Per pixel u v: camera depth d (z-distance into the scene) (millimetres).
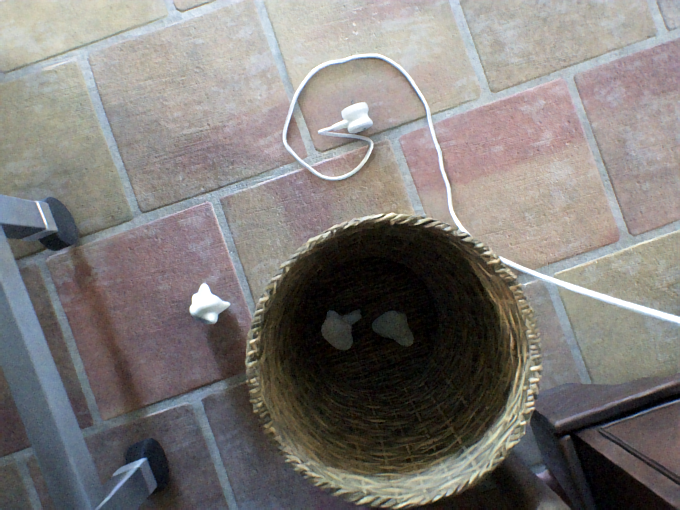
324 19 719
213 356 712
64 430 511
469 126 716
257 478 709
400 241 528
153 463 666
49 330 715
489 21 718
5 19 722
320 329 702
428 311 702
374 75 717
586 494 589
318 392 602
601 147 714
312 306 703
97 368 713
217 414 711
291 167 717
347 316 683
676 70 715
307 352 668
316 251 431
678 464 465
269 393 449
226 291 714
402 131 717
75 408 713
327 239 426
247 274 714
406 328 656
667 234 712
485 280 472
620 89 715
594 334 709
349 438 528
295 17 719
